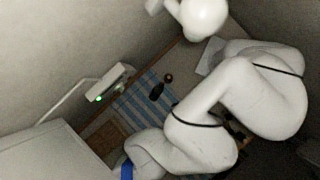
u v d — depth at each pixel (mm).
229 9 922
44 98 363
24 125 398
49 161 397
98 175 482
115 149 929
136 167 590
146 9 367
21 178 327
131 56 586
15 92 273
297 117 364
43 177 360
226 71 348
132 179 571
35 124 428
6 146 348
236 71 341
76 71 372
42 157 391
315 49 654
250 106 352
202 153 368
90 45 327
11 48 201
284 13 642
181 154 422
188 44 940
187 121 352
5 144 349
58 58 285
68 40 266
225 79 343
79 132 944
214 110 946
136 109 963
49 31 223
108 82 526
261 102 349
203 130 363
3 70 219
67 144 477
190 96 382
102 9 266
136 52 592
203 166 385
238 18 918
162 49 895
